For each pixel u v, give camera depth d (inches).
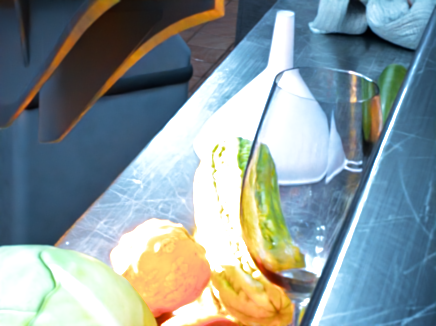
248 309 32.00
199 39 176.98
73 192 85.80
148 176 42.25
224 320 28.09
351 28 59.36
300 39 58.61
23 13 23.07
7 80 23.37
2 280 22.59
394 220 9.89
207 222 35.17
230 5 194.90
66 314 22.22
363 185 10.55
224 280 32.83
